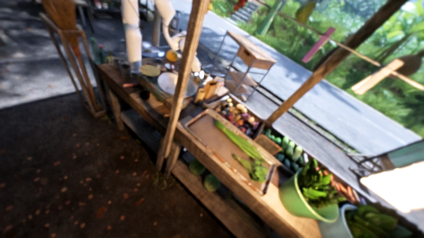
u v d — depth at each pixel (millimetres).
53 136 1305
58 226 959
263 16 9110
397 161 2322
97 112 1541
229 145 790
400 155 2349
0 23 2008
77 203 1066
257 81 3773
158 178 1382
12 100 1387
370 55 7817
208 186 1202
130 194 1218
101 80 1479
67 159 1226
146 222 1133
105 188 1185
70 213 1019
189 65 461
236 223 1181
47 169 1136
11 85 1480
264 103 3231
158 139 1381
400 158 2317
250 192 637
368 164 2942
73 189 1111
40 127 1316
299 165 1144
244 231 1162
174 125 708
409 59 696
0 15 2115
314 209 664
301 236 585
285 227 606
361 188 2405
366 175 2729
